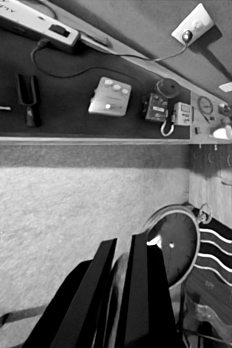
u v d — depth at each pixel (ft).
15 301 1.646
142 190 3.250
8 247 1.709
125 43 1.260
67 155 2.381
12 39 0.625
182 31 1.080
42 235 1.937
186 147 4.977
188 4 0.871
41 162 2.122
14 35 0.634
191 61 1.511
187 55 1.405
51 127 0.645
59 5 0.912
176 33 1.103
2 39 0.601
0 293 1.589
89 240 2.298
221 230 3.153
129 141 1.028
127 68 1.085
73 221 2.214
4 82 0.571
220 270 2.715
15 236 1.768
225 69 1.654
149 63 1.443
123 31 1.116
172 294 3.118
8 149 1.915
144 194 3.261
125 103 0.862
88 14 0.971
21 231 1.813
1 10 0.551
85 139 0.744
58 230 2.064
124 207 2.849
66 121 0.695
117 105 0.817
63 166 2.303
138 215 3.022
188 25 1.021
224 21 0.986
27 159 2.023
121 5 0.895
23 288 1.710
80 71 0.802
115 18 0.996
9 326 1.577
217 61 1.492
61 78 0.729
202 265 2.856
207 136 1.973
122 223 2.741
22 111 0.588
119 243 2.610
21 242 1.790
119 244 2.606
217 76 1.844
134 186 3.130
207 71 1.719
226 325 2.407
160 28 1.071
